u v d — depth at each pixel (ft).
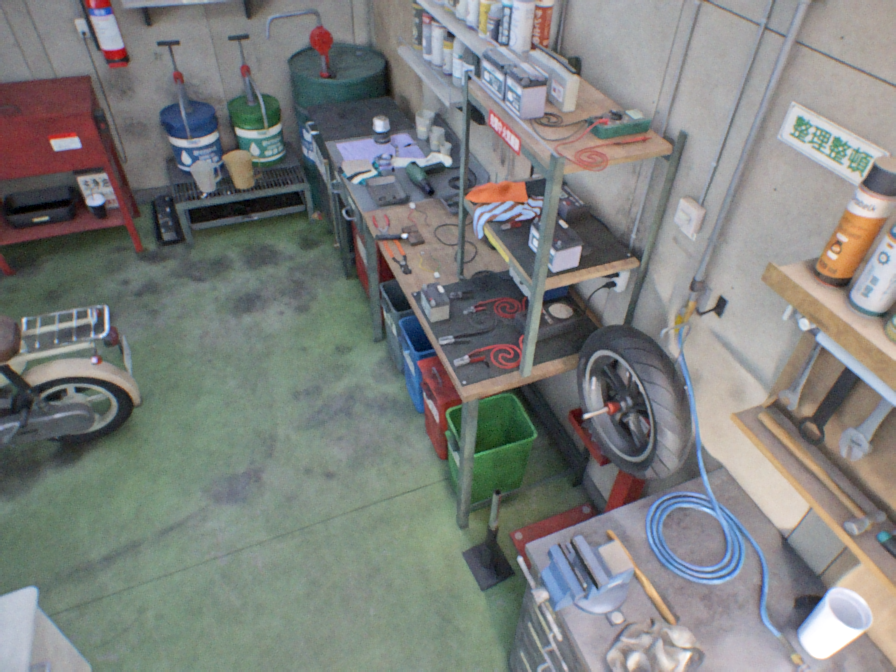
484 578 7.888
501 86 5.810
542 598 4.723
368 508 8.559
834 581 5.047
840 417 4.506
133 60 11.909
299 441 9.318
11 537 8.070
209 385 10.038
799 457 4.632
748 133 4.737
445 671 7.115
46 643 4.162
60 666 4.293
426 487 8.836
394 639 7.340
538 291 5.845
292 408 9.766
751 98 4.636
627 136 5.439
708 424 6.015
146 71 12.109
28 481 8.661
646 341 5.440
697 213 5.308
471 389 6.507
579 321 7.192
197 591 7.655
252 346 10.711
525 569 4.903
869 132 3.890
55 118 10.383
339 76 11.958
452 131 10.308
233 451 9.143
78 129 10.635
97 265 12.117
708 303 5.597
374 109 11.615
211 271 12.136
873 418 4.115
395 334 9.823
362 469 9.008
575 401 8.536
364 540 8.218
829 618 4.413
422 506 8.615
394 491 8.768
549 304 7.247
